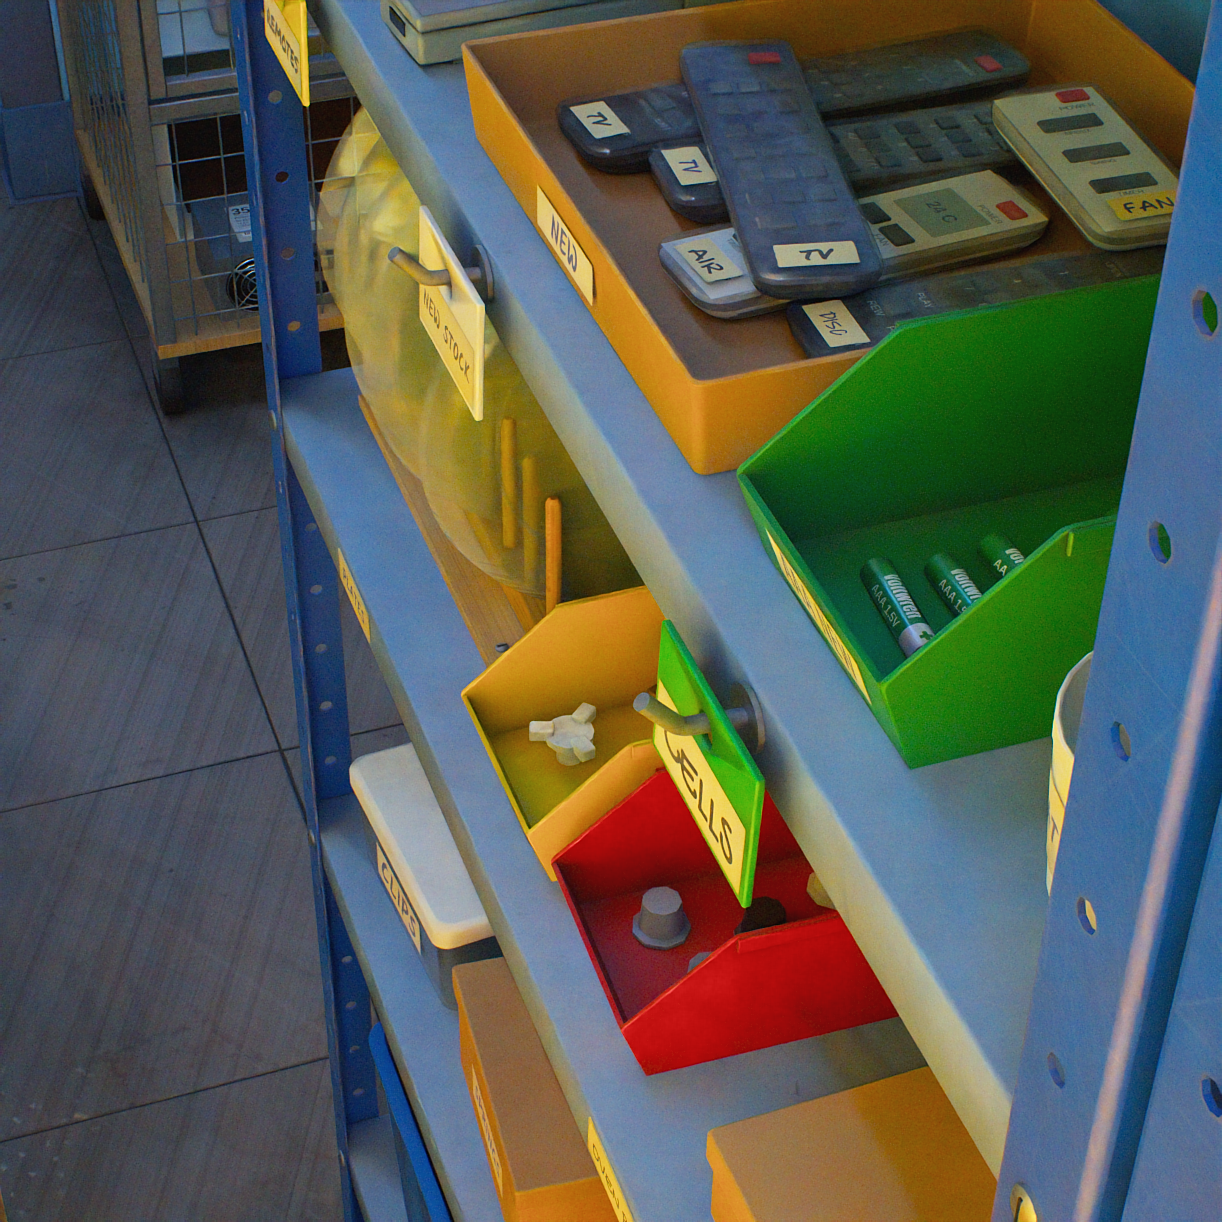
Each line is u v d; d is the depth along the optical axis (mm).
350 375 1443
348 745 1639
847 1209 914
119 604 2598
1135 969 494
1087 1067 524
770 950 1000
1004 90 954
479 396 877
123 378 2938
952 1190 922
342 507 1340
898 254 844
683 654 705
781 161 861
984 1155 599
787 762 679
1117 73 946
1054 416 746
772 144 868
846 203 838
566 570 1285
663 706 685
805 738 676
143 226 2685
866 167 893
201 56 3175
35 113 3198
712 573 734
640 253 875
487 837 1139
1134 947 491
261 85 1320
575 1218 1332
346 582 1315
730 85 905
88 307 3065
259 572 2645
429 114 963
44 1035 2128
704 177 881
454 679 1228
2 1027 2135
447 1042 1493
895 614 699
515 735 1191
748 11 956
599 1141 1004
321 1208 1987
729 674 713
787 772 681
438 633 1256
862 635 707
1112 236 831
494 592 1270
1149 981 495
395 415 1397
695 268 831
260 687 2496
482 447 1274
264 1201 1992
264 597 2611
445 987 1528
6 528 2702
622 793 1096
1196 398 423
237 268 2788
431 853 1502
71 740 2429
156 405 2896
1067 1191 548
